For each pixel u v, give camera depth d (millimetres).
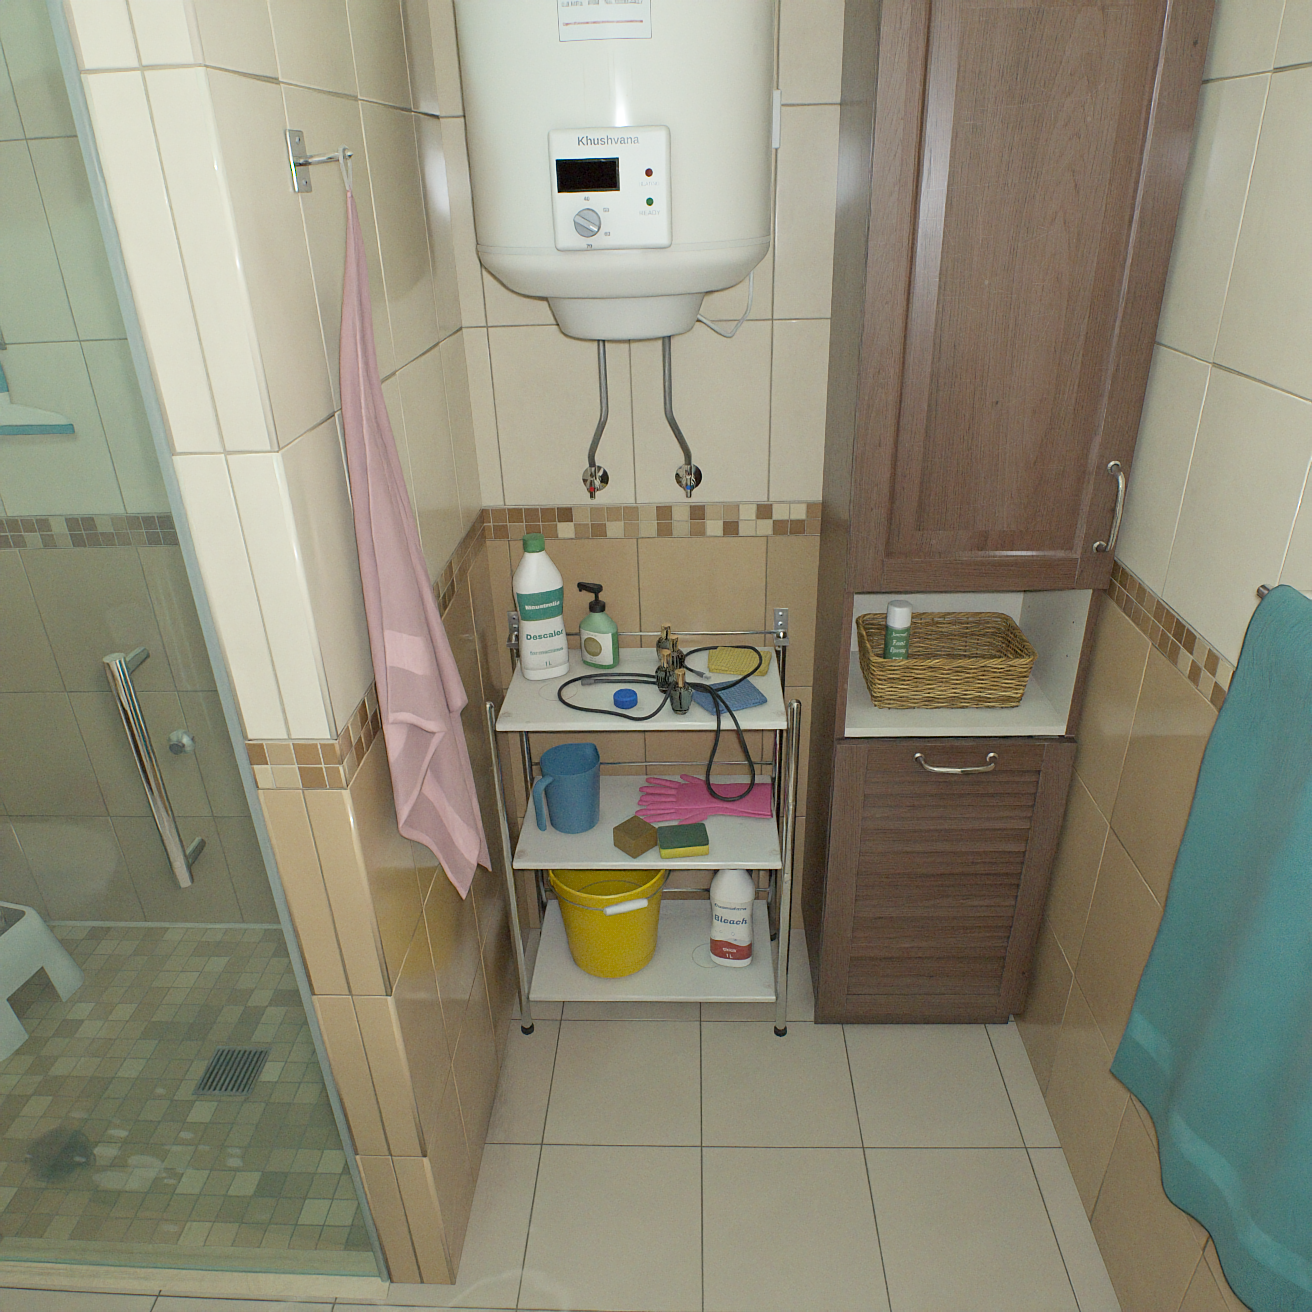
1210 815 1081
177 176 831
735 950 2026
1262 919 938
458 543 1660
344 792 1123
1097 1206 1596
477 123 1245
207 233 852
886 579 1526
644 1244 1626
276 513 970
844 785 1705
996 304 1336
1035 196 1272
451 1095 1570
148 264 865
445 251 1583
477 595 1801
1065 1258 1579
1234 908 1037
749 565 1886
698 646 1970
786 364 1711
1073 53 1195
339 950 1238
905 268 1318
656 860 1833
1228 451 1190
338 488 1102
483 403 1761
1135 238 1289
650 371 1725
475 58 1201
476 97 1227
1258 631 976
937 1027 2025
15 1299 1554
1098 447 1420
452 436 1624
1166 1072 1198
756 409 1749
